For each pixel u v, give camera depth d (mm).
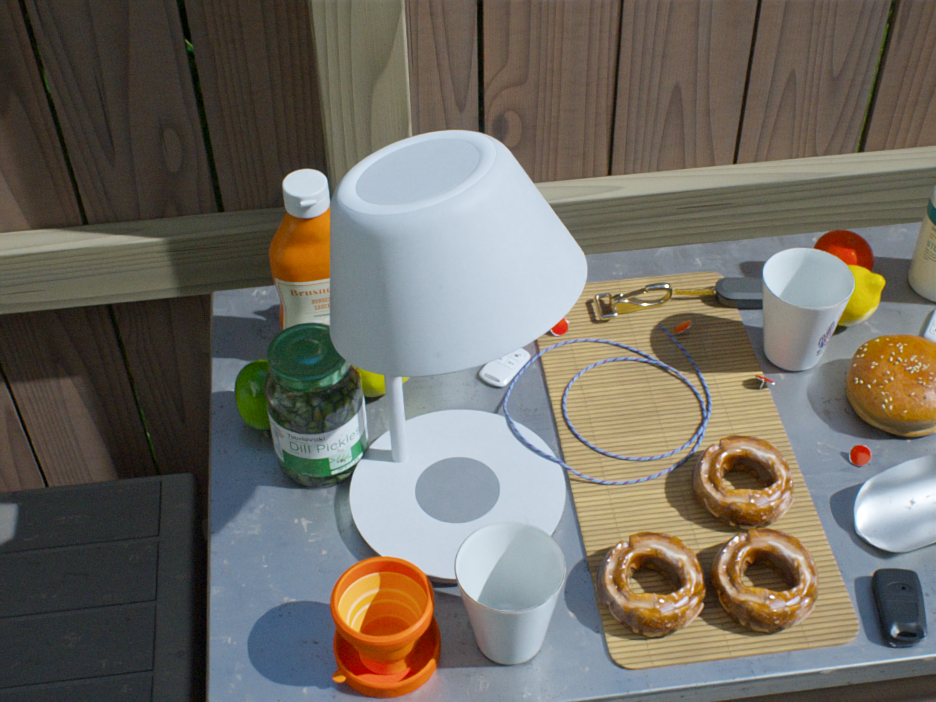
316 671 1066
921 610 1078
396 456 1188
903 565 1127
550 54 1398
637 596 1071
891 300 1353
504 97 1429
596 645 1078
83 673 1383
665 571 1104
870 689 1135
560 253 947
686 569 1086
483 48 1388
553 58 1402
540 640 1052
